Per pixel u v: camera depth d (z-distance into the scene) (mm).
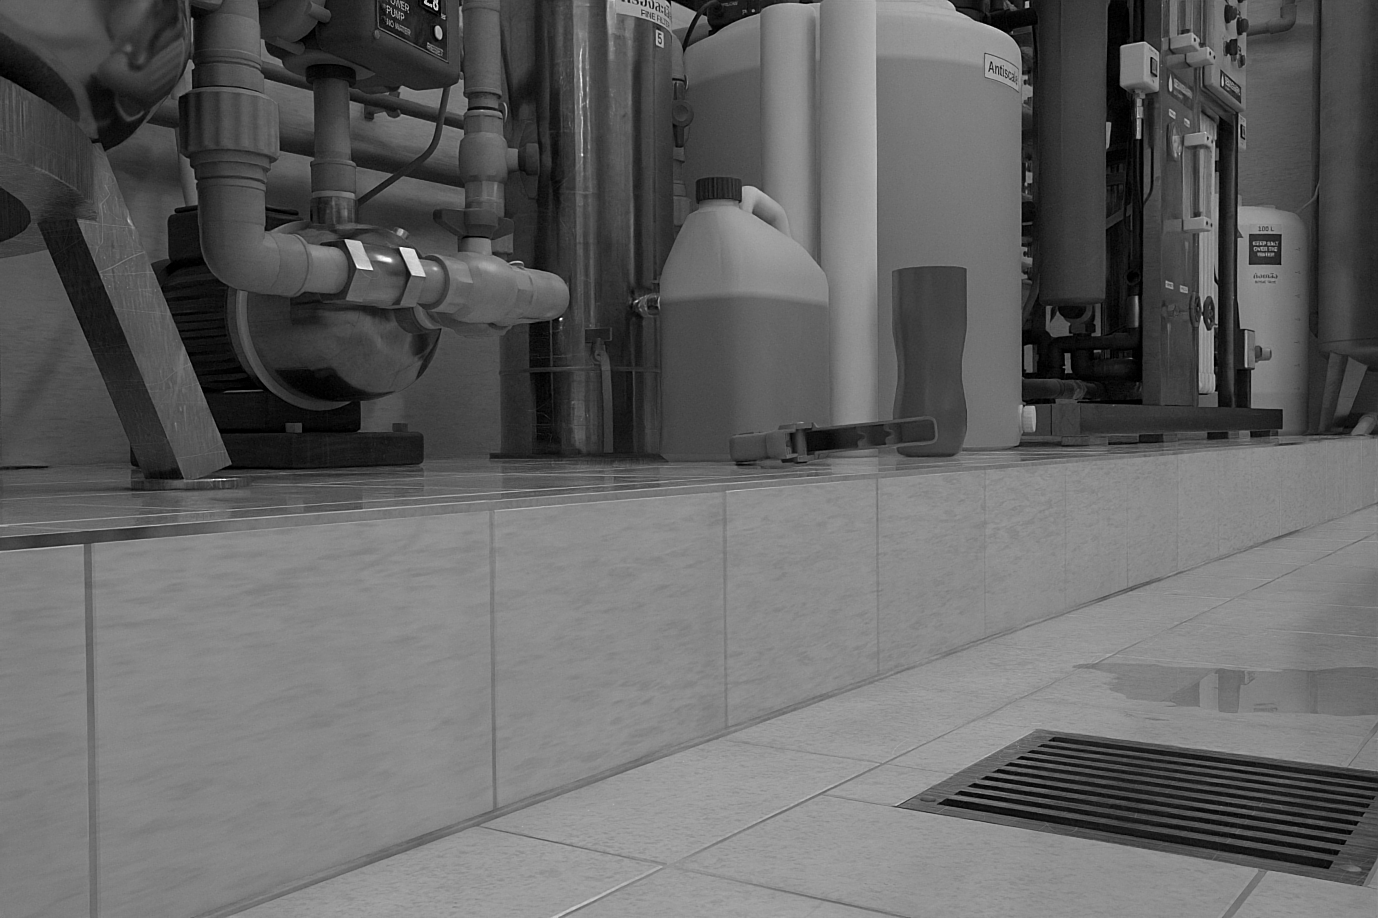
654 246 1623
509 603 656
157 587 497
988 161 1783
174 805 504
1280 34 4074
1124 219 2535
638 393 1608
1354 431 3262
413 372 1307
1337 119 3412
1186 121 2526
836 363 1504
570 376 1587
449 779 623
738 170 1779
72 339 1612
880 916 510
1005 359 1822
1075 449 1839
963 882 547
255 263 897
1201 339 2705
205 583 514
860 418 1501
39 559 460
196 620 511
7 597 451
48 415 1588
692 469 1112
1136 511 1526
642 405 1612
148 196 1694
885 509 998
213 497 712
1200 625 1238
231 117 875
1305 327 3576
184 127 883
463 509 629
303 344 1248
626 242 1595
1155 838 614
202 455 833
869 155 1499
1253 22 4115
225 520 524
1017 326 1864
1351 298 3371
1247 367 2951
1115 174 2972
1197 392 2601
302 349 1251
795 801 667
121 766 486
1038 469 1265
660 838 609
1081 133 2313
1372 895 531
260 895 533
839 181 1496
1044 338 2963
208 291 1341
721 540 813
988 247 1786
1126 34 2558
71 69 664
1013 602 1214
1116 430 2181
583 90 1577
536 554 672
